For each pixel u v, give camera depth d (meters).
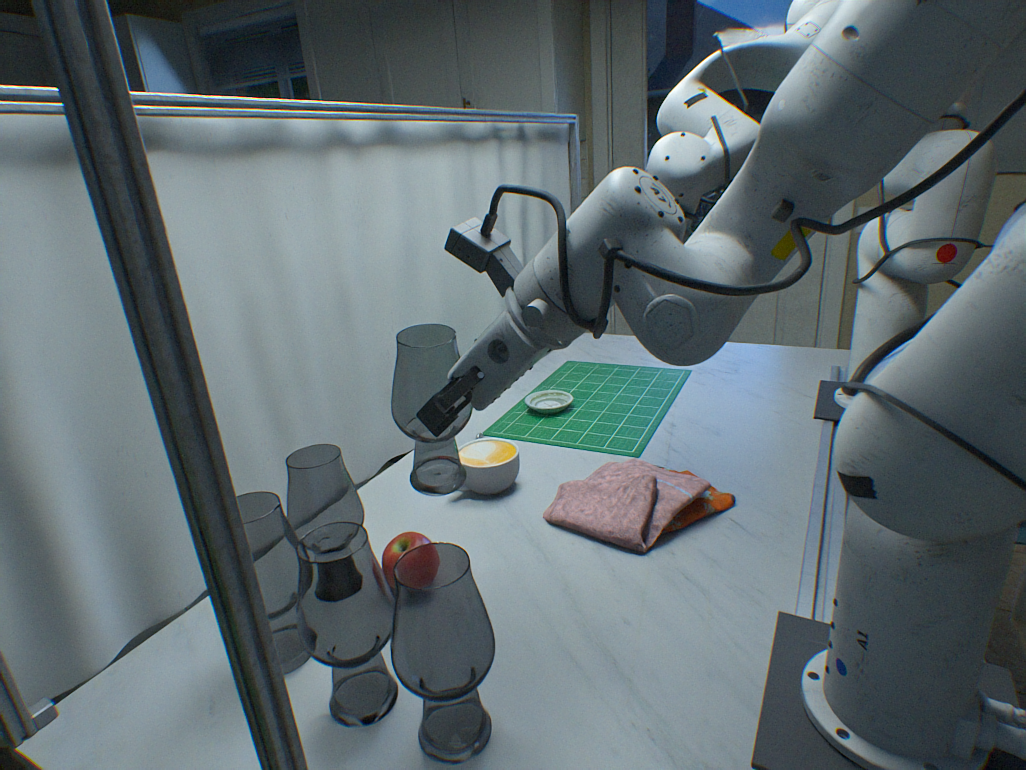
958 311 0.287
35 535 0.594
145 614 0.714
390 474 1.032
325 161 0.876
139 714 0.602
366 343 0.989
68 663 0.635
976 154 0.794
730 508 0.858
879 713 0.441
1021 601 1.543
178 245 0.693
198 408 0.310
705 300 0.415
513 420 1.199
